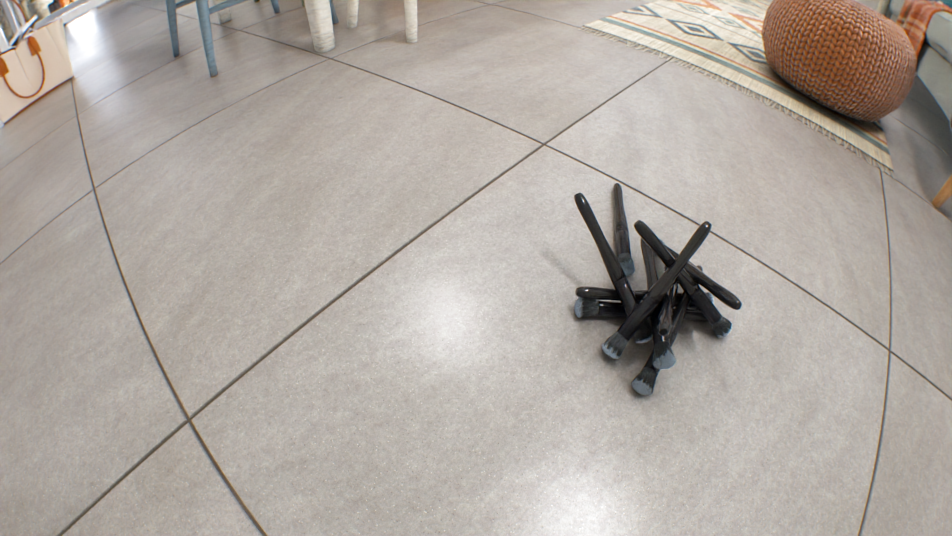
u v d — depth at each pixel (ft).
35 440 0.969
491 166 1.958
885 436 1.031
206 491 0.983
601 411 1.192
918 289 1.483
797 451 1.054
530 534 0.965
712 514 0.963
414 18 2.939
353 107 2.358
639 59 2.990
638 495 1.021
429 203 1.782
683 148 2.133
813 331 1.352
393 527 0.972
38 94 3.350
